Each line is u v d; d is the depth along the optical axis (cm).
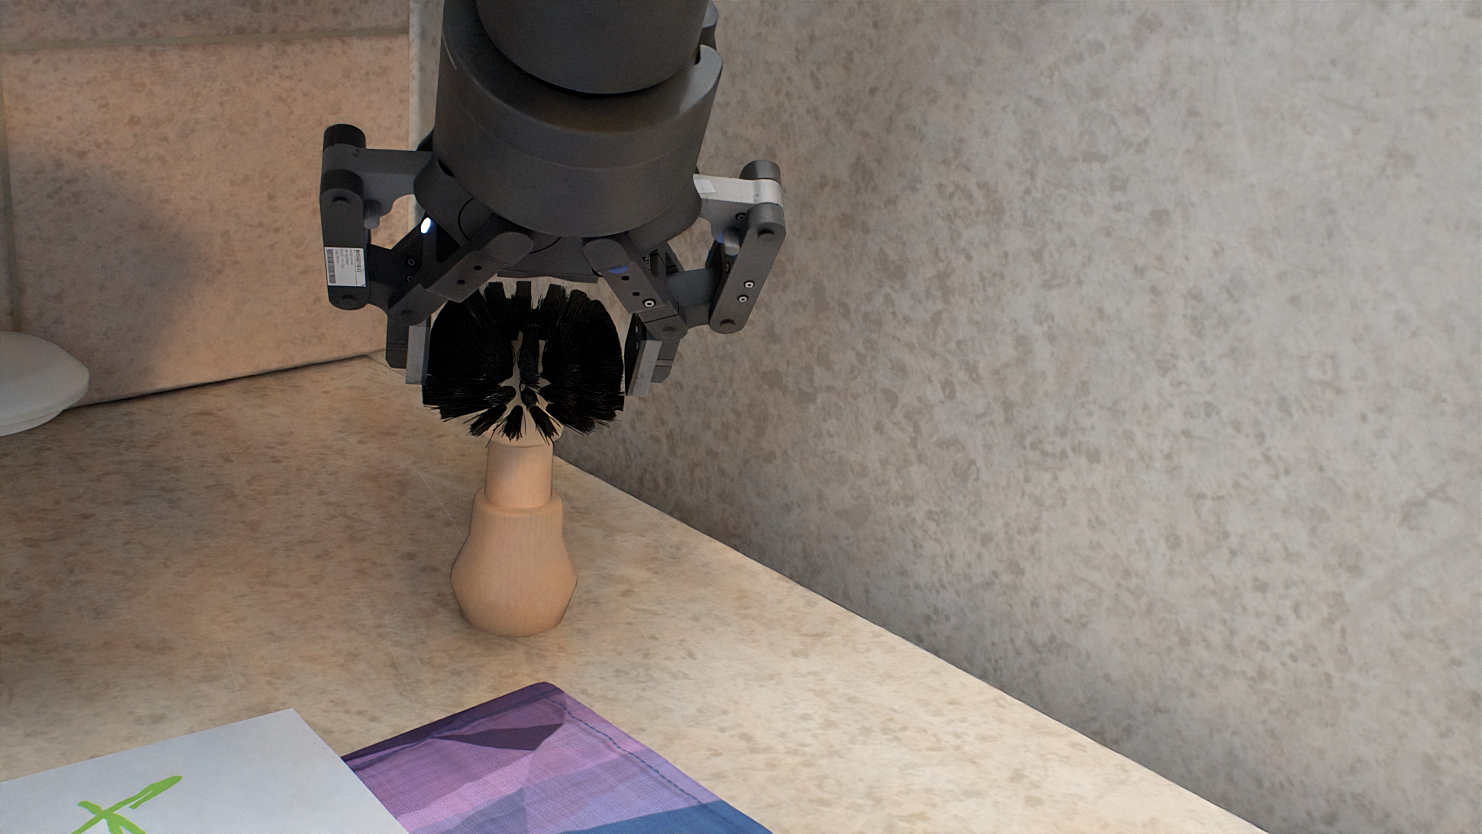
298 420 80.7
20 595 63.0
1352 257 52.6
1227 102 54.6
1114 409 60.0
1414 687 53.7
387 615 63.7
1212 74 54.8
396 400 84.1
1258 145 54.1
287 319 85.5
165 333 81.4
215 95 79.4
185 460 75.4
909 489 67.8
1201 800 56.2
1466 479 51.3
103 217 77.7
